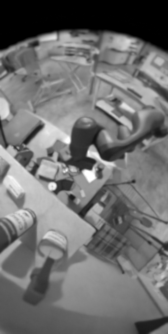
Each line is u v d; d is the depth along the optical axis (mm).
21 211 256
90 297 284
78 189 913
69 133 1606
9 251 245
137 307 307
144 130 296
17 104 1421
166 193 1826
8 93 1308
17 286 162
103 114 1596
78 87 1476
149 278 975
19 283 176
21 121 693
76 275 375
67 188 905
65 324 123
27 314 102
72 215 323
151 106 311
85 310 207
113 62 1164
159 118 273
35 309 130
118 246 593
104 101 1395
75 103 1536
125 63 1240
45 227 321
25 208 302
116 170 1716
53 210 318
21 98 1403
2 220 166
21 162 766
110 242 587
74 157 393
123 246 594
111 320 185
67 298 229
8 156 289
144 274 963
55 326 104
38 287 82
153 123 291
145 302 378
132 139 308
